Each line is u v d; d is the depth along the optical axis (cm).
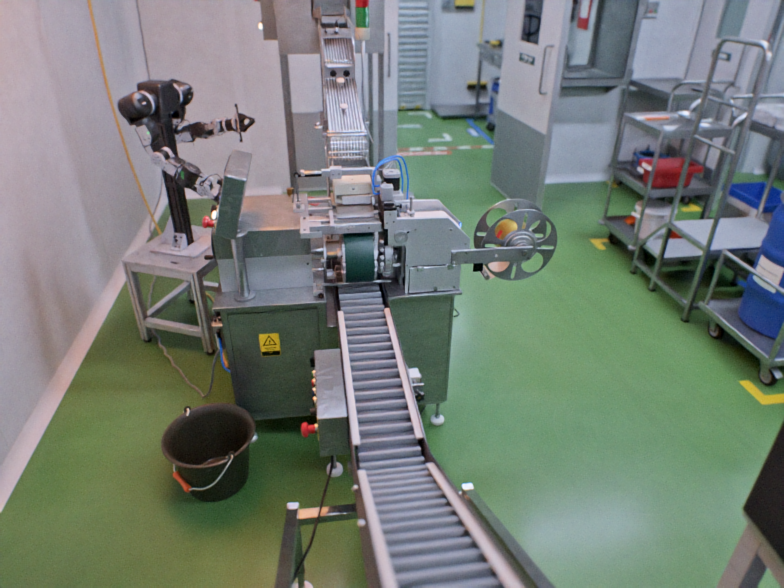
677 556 186.5
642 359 279.3
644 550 188.3
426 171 528.8
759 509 110.5
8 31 236.8
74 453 223.8
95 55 334.2
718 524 197.2
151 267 262.9
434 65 732.8
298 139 458.7
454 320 308.7
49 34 275.1
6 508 201.1
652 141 503.2
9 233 227.4
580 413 245.5
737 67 402.9
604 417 243.4
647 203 363.1
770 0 378.2
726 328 277.5
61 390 255.8
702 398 254.5
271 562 183.7
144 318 282.1
